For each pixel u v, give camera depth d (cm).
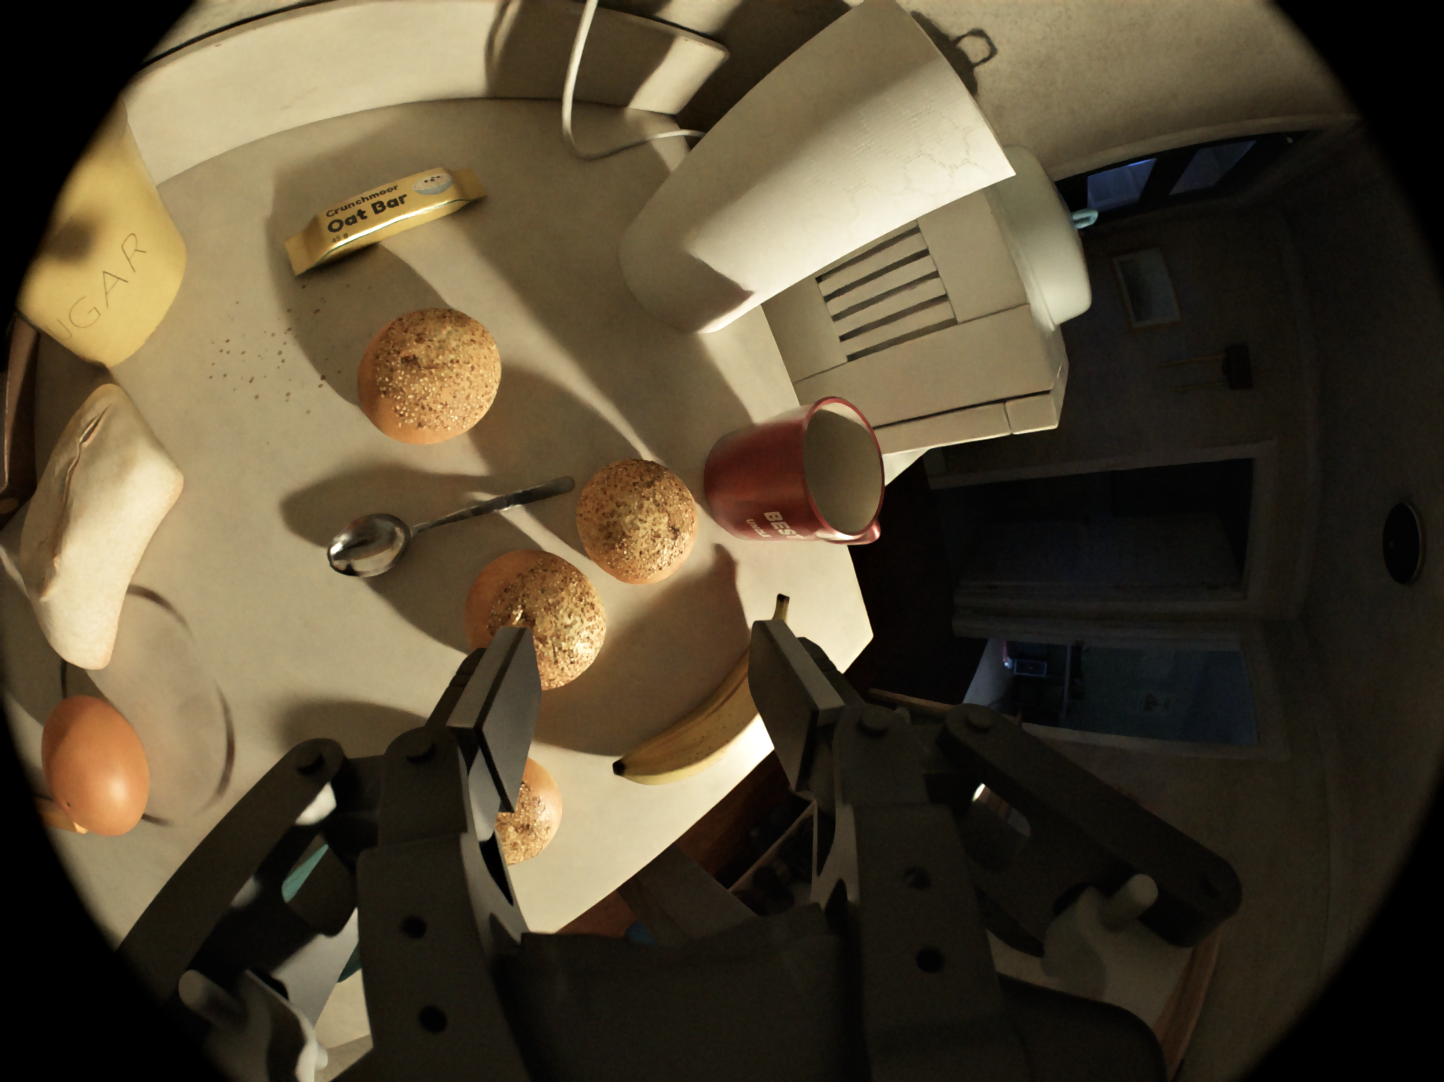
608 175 23.4
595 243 23.0
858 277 30.3
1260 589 102.2
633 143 24.0
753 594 30.4
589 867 20.4
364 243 13.0
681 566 26.6
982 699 325.6
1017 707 431.9
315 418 13.1
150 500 5.7
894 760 5.0
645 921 42.3
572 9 11.4
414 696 15.8
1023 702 413.9
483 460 19.1
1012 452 201.3
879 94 9.5
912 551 229.3
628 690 23.7
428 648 16.6
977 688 313.3
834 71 9.6
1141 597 167.3
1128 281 114.6
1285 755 48.9
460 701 5.6
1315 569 67.1
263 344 10.6
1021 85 26.6
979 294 24.2
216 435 9.2
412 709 15.7
